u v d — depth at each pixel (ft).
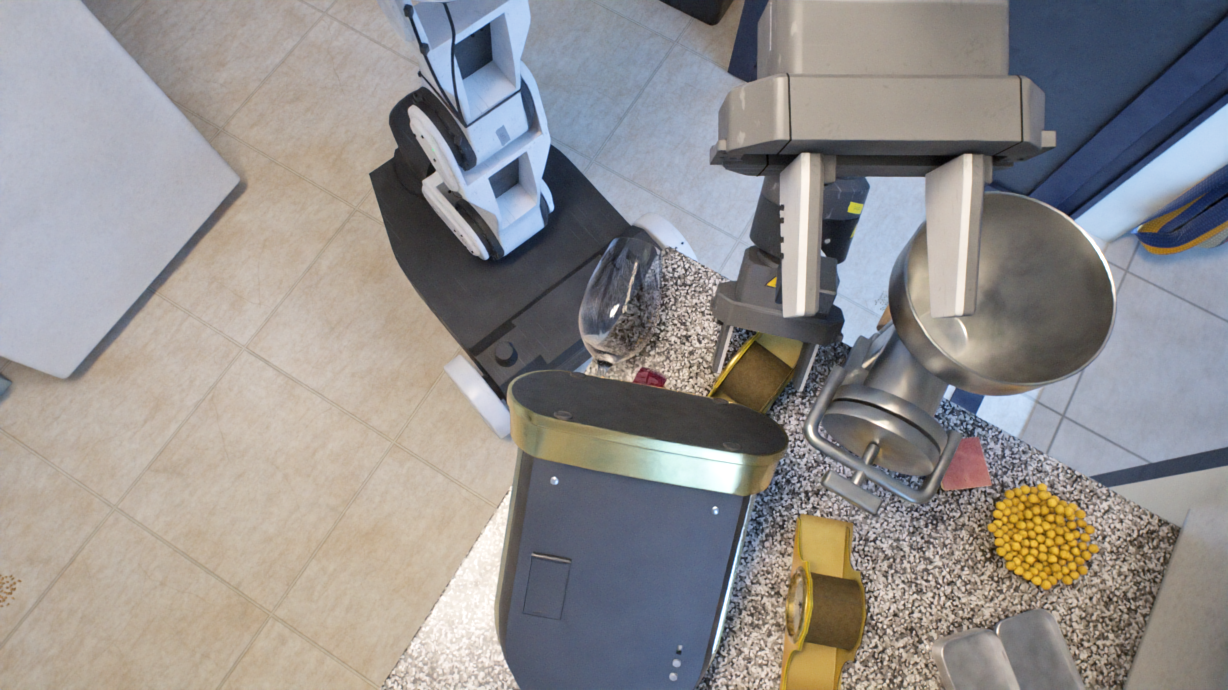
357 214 5.989
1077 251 1.697
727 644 2.314
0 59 3.845
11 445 5.387
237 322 5.697
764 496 2.452
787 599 2.337
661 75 6.442
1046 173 5.546
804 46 0.868
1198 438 5.574
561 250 5.322
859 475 1.921
